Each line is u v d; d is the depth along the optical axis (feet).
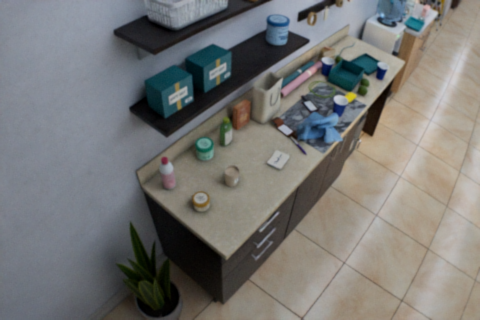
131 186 5.419
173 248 6.603
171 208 5.247
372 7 10.004
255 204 5.349
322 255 7.945
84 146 4.204
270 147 6.163
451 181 9.534
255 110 6.443
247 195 5.458
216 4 4.049
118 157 4.842
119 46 3.838
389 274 7.555
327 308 7.038
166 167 5.123
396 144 10.531
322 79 7.637
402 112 11.653
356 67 7.713
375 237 8.265
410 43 10.299
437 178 9.608
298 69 7.641
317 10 7.099
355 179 9.526
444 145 10.606
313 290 7.342
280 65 7.240
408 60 10.747
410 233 8.322
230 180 5.435
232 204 5.337
